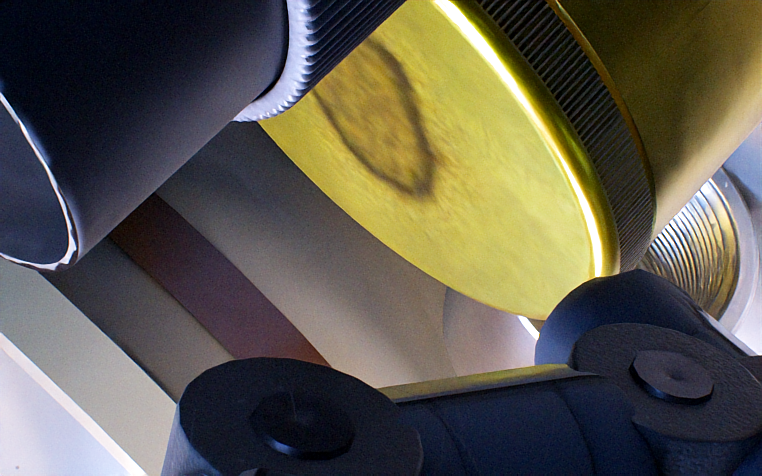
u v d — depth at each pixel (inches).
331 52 6.86
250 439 5.63
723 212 12.34
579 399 6.20
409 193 10.53
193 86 6.41
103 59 6.00
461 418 5.96
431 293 16.21
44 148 6.00
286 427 5.69
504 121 9.12
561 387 6.24
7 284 13.26
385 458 5.70
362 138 10.45
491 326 12.46
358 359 14.46
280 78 7.00
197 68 6.36
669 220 10.01
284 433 5.66
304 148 11.14
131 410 13.12
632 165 9.26
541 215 9.56
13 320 13.16
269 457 5.58
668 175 9.54
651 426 6.22
